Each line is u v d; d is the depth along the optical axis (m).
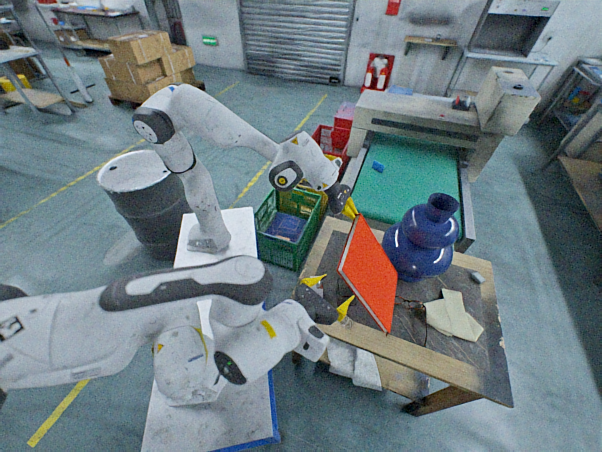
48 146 3.197
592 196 2.344
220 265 0.425
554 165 3.051
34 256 2.044
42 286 1.863
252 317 0.461
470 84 4.128
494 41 3.628
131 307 0.351
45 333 0.325
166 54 3.746
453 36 3.808
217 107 0.661
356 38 4.263
